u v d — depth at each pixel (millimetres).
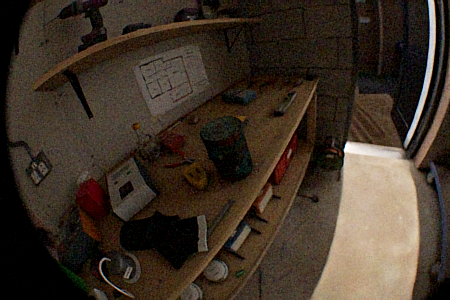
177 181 372
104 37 270
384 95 2188
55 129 195
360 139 1451
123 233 192
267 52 1144
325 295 341
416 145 906
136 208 261
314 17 830
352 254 537
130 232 201
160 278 122
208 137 301
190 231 226
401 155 1063
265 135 511
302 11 847
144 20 490
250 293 438
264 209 789
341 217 807
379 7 2280
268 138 494
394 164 1021
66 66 147
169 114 709
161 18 563
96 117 377
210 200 311
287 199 825
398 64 2693
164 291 96
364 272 386
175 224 216
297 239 751
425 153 760
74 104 280
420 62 822
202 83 876
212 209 289
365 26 2965
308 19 857
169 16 597
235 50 1102
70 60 155
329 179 1133
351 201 892
